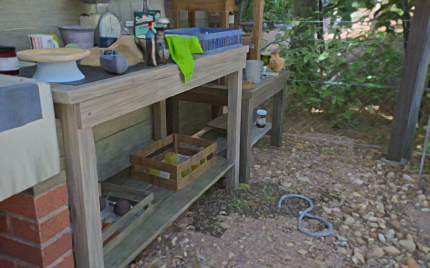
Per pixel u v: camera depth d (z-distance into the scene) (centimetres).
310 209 211.3
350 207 220.9
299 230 196.7
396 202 226.8
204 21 295.0
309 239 189.2
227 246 182.8
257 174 259.3
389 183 250.4
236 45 201.8
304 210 215.0
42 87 97.3
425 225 204.1
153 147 215.3
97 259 125.2
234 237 189.6
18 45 157.3
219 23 258.1
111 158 218.1
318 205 221.4
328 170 266.3
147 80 130.6
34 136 97.3
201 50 160.9
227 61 190.4
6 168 91.9
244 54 209.8
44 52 120.6
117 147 221.4
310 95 409.5
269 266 167.4
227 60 190.2
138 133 237.8
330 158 287.6
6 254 114.4
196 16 282.6
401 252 183.7
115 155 220.9
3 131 89.4
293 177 255.1
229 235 191.1
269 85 251.6
